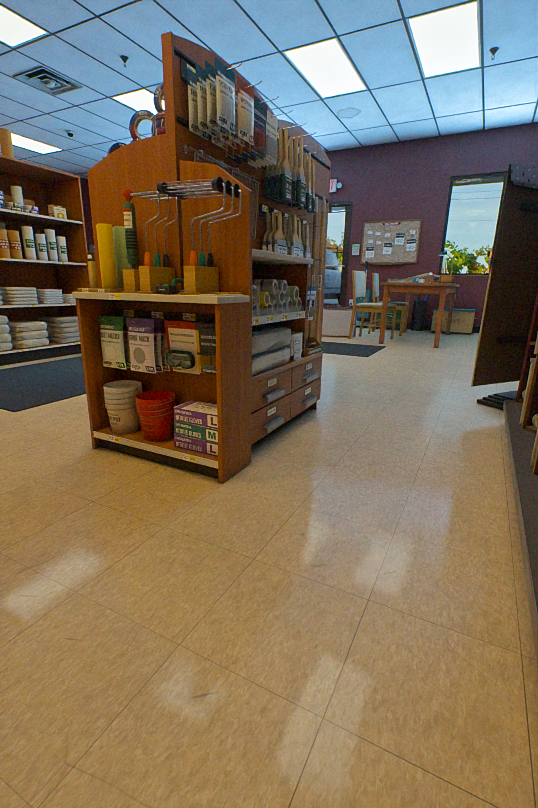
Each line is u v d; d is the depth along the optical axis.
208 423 1.493
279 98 5.155
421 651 0.810
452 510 1.327
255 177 1.940
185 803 0.567
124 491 1.414
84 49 4.146
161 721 0.672
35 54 4.251
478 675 0.762
